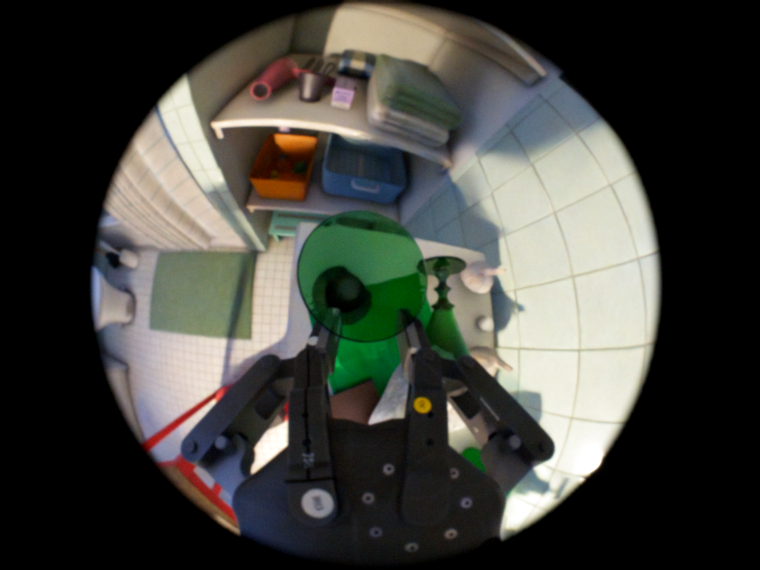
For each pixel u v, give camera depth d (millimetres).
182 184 333
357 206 729
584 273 159
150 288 621
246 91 261
